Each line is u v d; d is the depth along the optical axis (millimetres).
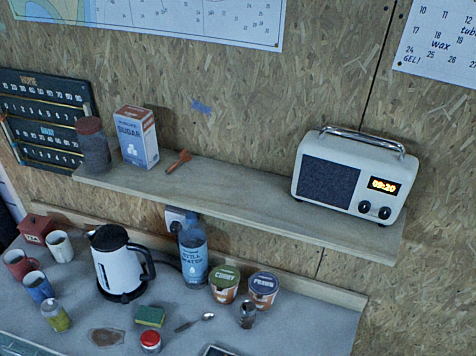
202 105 946
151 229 1403
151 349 1209
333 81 793
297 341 1260
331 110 843
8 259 1353
